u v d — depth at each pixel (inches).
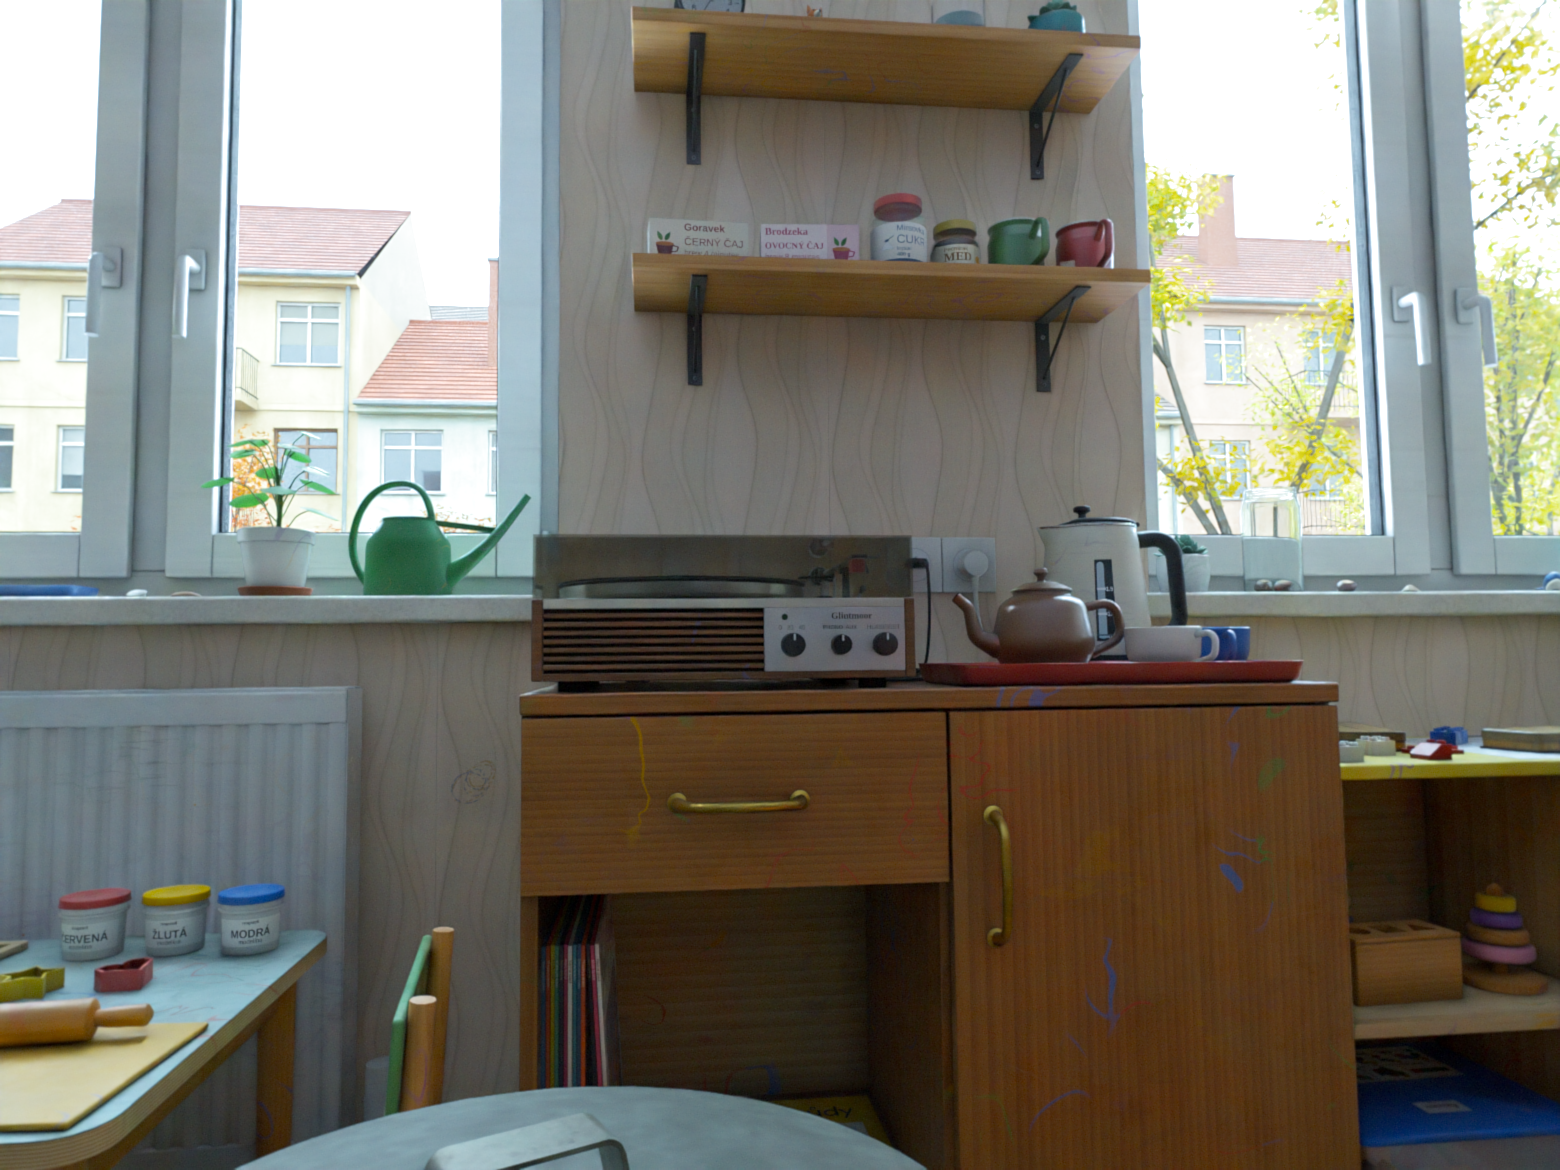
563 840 41.17
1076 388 62.96
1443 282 74.06
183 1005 38.56
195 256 64.29
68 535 62.63
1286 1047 43.81
